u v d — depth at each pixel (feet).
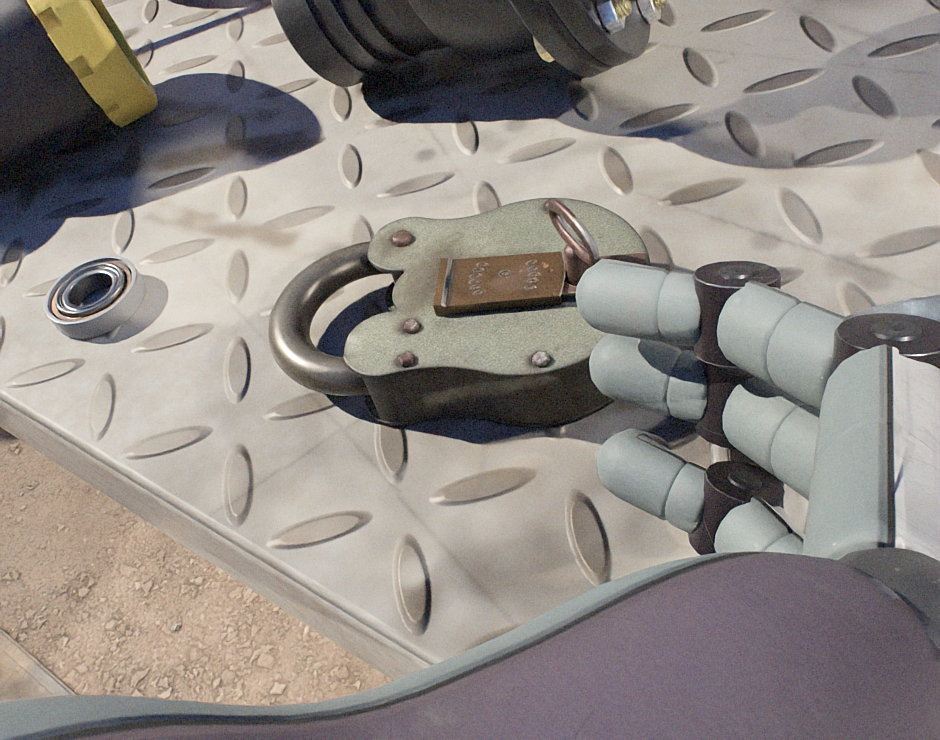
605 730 0.198
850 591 0.241
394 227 0.885
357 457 0.808
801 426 0.496
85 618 4.150
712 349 0.515
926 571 0.266
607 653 0.215
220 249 1.037
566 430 0.780
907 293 0.798
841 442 0.344
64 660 4.032
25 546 4.486
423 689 0.213
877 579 0.256
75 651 4.050
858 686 0.221
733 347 0.490
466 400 0.788
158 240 1.072
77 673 3.978
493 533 0.731
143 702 0.190
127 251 1.071
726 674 0.211
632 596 0.232
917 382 0.382
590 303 0.550
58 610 4.208
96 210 1.138
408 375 0.771
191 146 1.187
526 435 0.785
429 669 0.226
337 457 0.813
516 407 0.771
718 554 0.249
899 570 0.267
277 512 0.788
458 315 0.792
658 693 0.206
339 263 0.900
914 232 0.841
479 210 0.988
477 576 0.710
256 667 3.822
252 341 0.930
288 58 1.281
